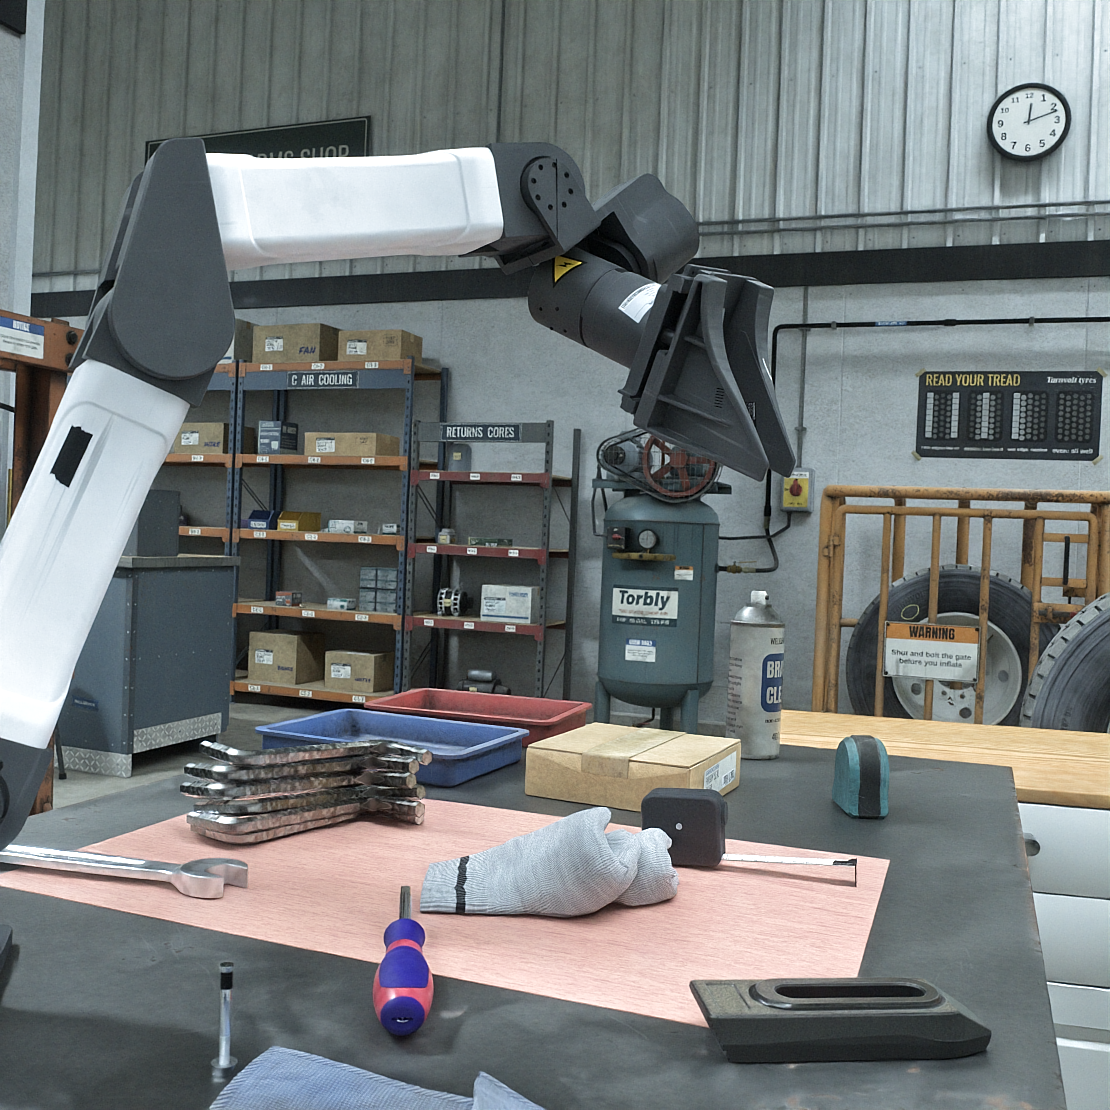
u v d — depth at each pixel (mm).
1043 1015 620
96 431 576
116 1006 585
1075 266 5672
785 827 1020
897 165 6003
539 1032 577
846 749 1083
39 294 8083
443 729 1311
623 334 704
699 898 805
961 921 776
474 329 6881
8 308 3309
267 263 651
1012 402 5797
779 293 6226
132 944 672
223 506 7532
